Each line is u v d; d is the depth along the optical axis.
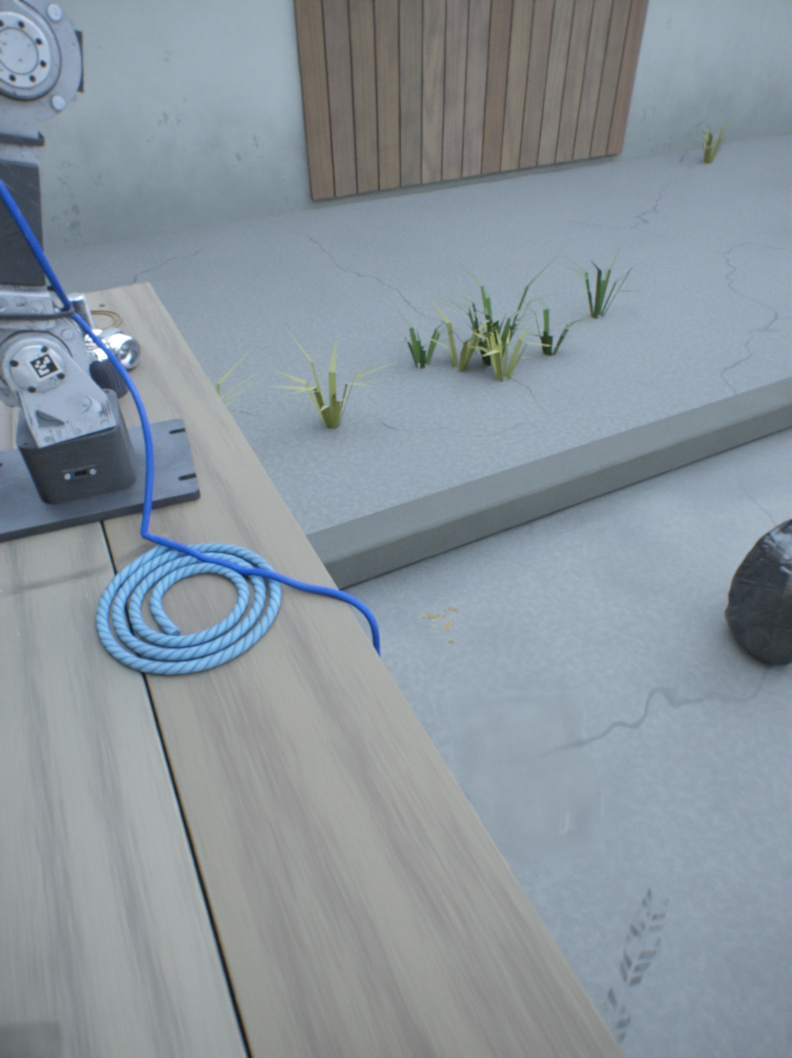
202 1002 0.316
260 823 0.380
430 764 0.405
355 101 3.691
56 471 0.564
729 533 1.763
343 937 0.336
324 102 3.625
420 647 1.494
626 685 1.411
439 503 1.697
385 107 3.779
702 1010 0.984
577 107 4.296
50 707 0.439
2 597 0.514
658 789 1.238
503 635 1.516
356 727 0.425
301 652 0.470
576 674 1.434
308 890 0.352
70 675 0.458
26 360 0.500
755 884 1.113
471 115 4.021
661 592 1.608
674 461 1.941
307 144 3.720
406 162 4.009
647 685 1.410
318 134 3.704
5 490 0.598
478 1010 0.312
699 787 1.240
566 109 4.270
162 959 0.330
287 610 0.500
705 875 1.124
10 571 0.535
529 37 3.911
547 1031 0.306
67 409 0.538
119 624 0.481
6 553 0.551
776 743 1.305
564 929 1.066
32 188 0.453
